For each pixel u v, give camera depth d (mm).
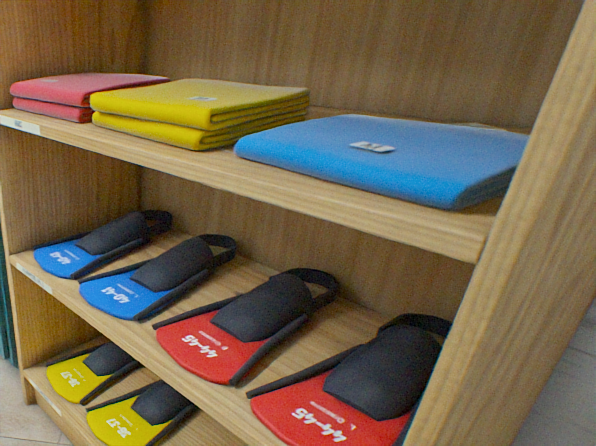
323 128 581
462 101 675
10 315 1352
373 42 745
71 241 1193
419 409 439
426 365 668
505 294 363
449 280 756
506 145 470
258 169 543
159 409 1134
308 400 671
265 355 774
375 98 766
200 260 993
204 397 704
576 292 530
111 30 1084
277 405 666
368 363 682
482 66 646
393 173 434
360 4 744
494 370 452
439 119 699
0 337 1398
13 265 1165
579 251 451
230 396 702
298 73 857
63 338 1382
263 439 630
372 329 822
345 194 458
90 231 1212
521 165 329
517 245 344
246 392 688
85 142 754
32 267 1106
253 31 905
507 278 355
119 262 1101
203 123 596
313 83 841
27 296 1251
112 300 936
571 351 665
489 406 513
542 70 599
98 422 1137
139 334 851
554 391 695
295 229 957
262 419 649
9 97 1016
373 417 633
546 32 586
